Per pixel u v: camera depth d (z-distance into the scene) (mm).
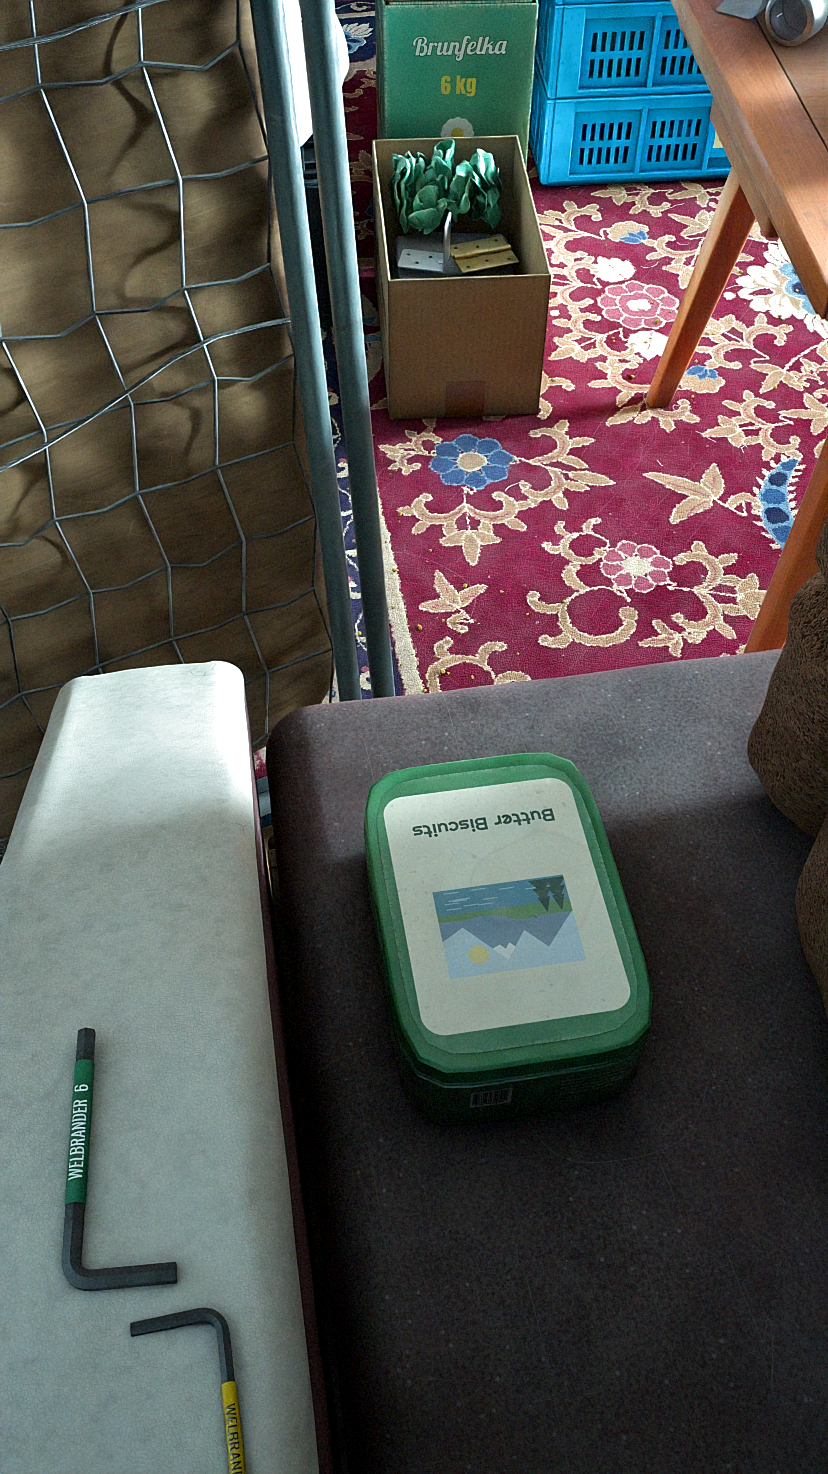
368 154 2109
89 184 861
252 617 1145
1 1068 505
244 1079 502
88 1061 496
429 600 1505
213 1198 473
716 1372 657
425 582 1523
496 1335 669
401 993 704
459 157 1772
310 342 949
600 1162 722
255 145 902
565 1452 636
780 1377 655
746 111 1172
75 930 563
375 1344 670
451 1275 687
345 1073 757
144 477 1016
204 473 1023
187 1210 469
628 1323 672
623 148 2014
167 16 821
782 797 806
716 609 1501
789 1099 742
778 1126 733
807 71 1220
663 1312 675
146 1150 481
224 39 850
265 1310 451
